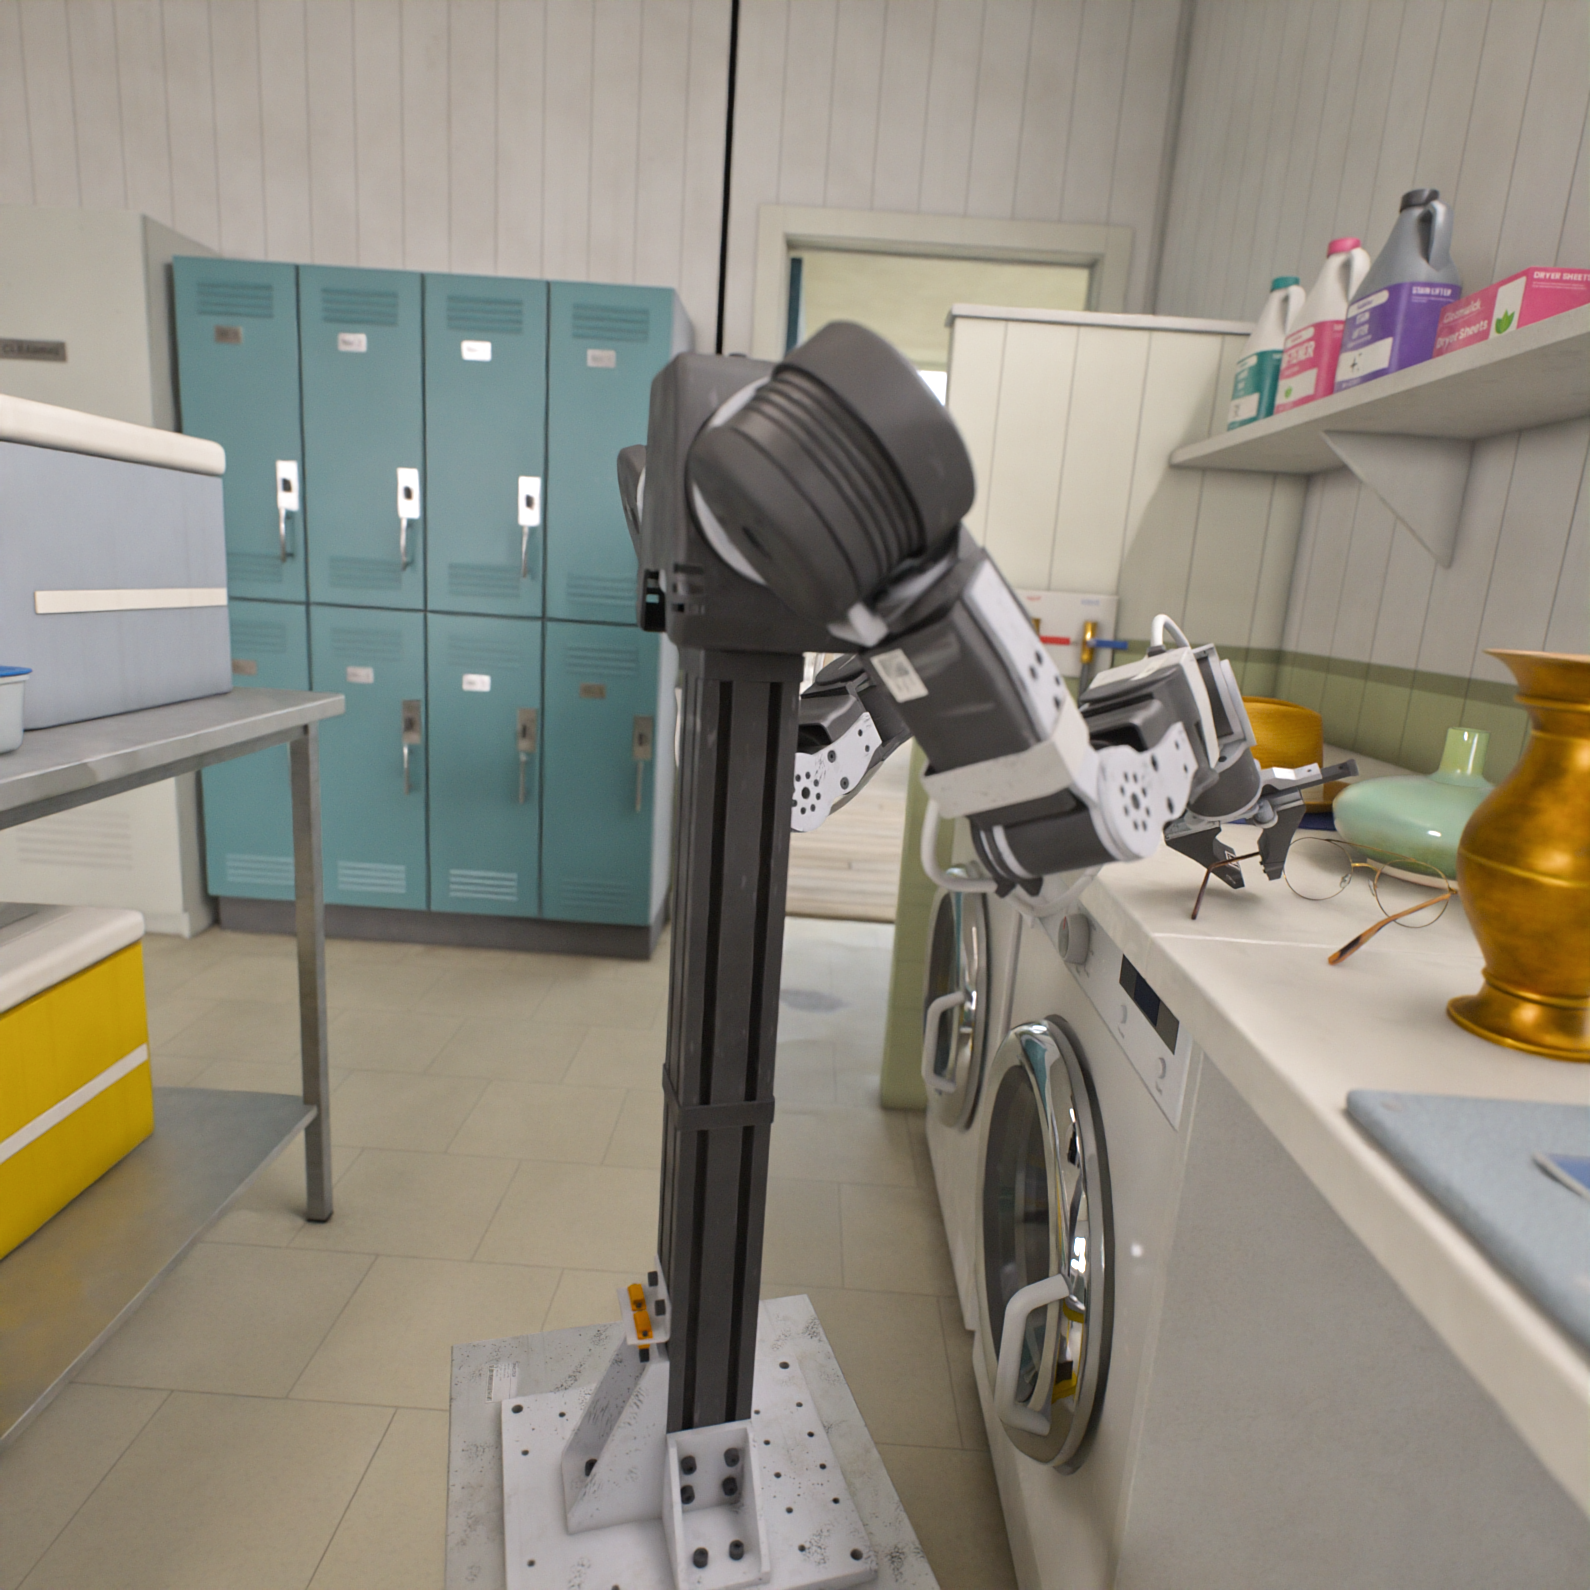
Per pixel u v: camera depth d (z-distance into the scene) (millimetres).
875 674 495
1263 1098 535
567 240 3008
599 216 2992
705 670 594
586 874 2942
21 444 1116
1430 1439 778
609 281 3028
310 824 1616
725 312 3039
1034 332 1937
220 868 2964
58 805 1067
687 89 2917
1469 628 1467
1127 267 2977
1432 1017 602
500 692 2837
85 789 1106
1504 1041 565
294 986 2703
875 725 859
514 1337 891
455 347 2651
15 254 2583
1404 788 905
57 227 2567
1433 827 859
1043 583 2033
